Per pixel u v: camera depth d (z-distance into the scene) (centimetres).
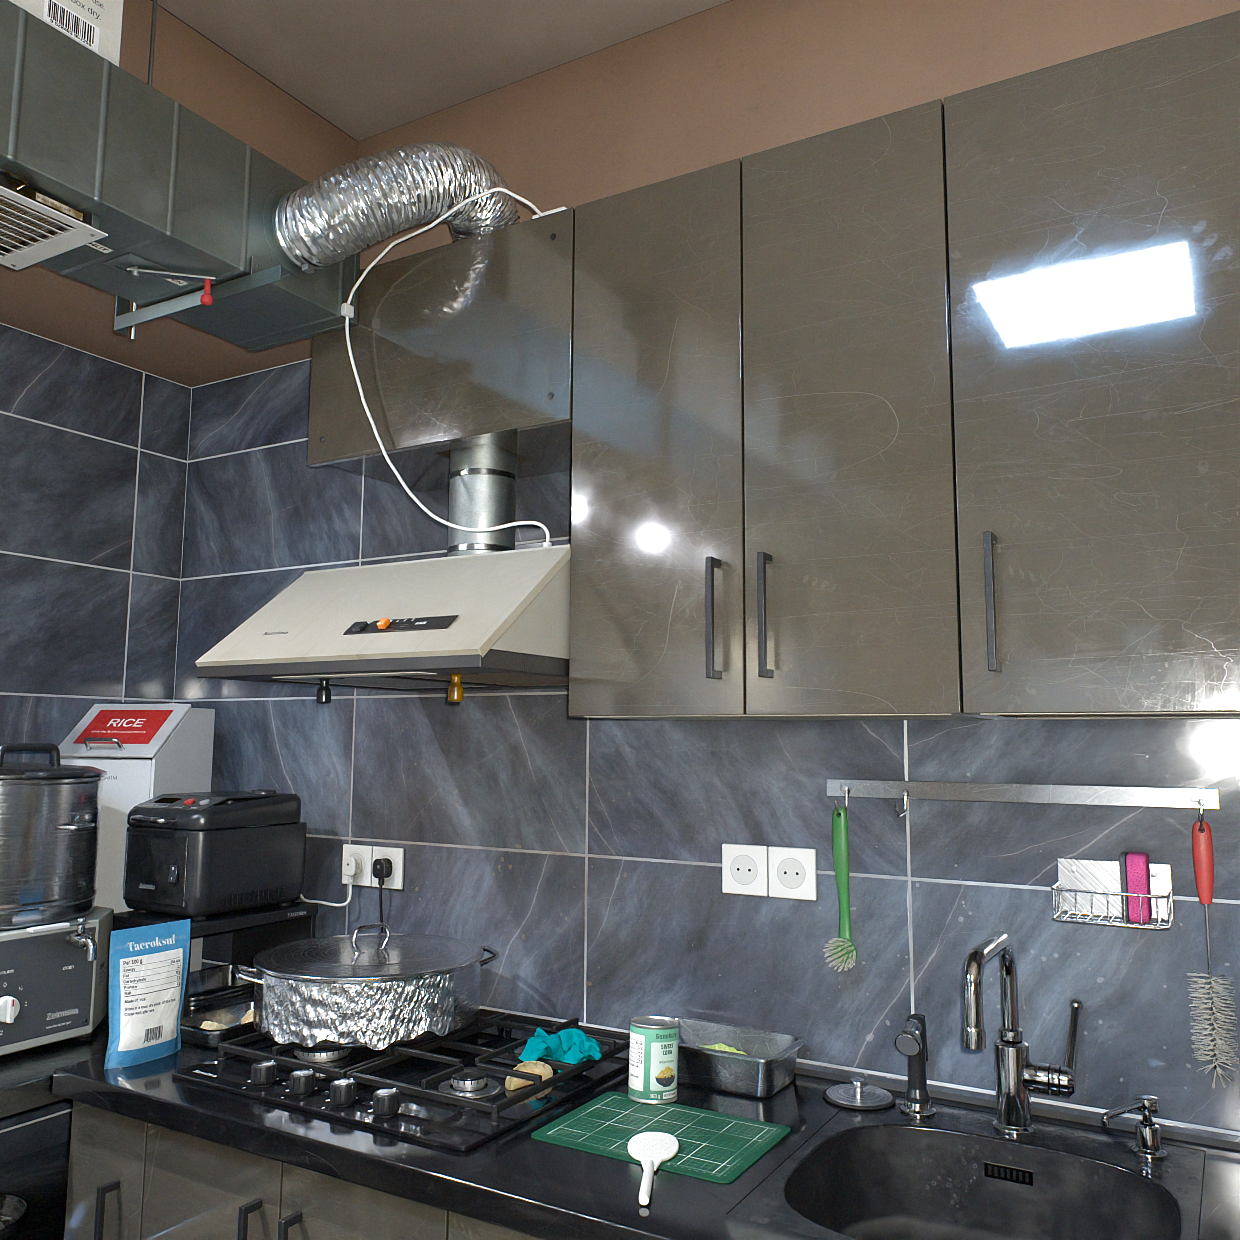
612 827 196.0
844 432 146.5
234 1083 162.9
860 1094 159.4
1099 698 126.5
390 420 190.6
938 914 164.9
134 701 254.2
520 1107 153.2
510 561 170.7
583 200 216.5
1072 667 128.4
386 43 217.0
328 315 193.5
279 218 179.1
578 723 202.3
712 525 155.3
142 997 175.7
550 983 199.2
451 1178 130.4
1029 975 157.3
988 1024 159.5
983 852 162.5
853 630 142.8
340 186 176.1
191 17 209.6
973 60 177.9
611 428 166.2
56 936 186.4
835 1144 145.5
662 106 209.1
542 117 224.4
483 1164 134.5
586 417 168.8
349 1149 139.2
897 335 144.1
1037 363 134.3
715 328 158.6
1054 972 155.7
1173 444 125.4
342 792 231.2
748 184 158.4
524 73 226.4
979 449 136.9
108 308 223.2
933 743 168.1
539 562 166.5
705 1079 164.1
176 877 200.7
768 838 180.4
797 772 179.0
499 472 193.6
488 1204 127.1
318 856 232.8
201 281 176.2
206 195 169.3
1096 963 153.0
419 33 213.8
